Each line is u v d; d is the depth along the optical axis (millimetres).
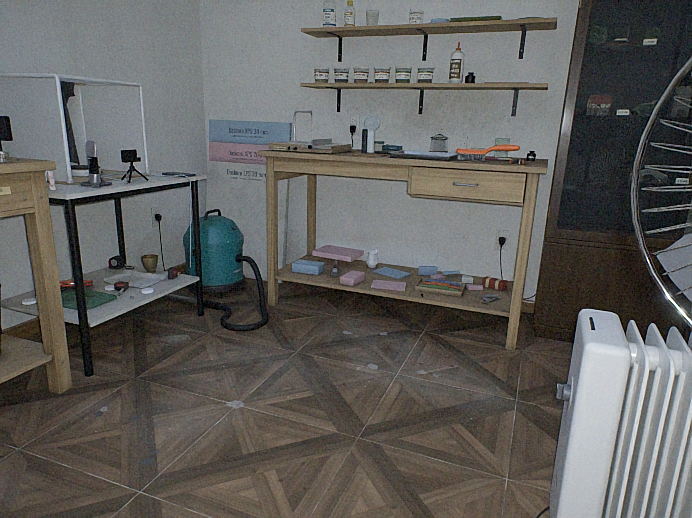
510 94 2627
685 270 557
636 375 1022
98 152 2472
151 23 2828
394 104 2863
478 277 2861
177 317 2622
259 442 1642
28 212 1680
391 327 2580
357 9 2816
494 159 2444
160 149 3008
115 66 2637
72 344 2293
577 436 1043
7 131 1905
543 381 2093
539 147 2636
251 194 3207
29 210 1682
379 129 2929
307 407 1846
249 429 1707
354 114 2964
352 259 2923
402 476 1508
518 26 2425
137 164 2401
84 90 2412
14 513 1340
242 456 1573
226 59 3191
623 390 991
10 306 2139
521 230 2220
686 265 534
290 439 1661
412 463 1566
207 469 1512
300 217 3263
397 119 2876
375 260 2967
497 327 2626
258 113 3197
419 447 1643
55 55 2324
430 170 2288
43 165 1678
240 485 1451
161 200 3069
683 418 972
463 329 2586
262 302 2746
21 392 1898
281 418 1774
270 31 3037
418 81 2647
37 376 2012
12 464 1519
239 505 1378
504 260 2840
